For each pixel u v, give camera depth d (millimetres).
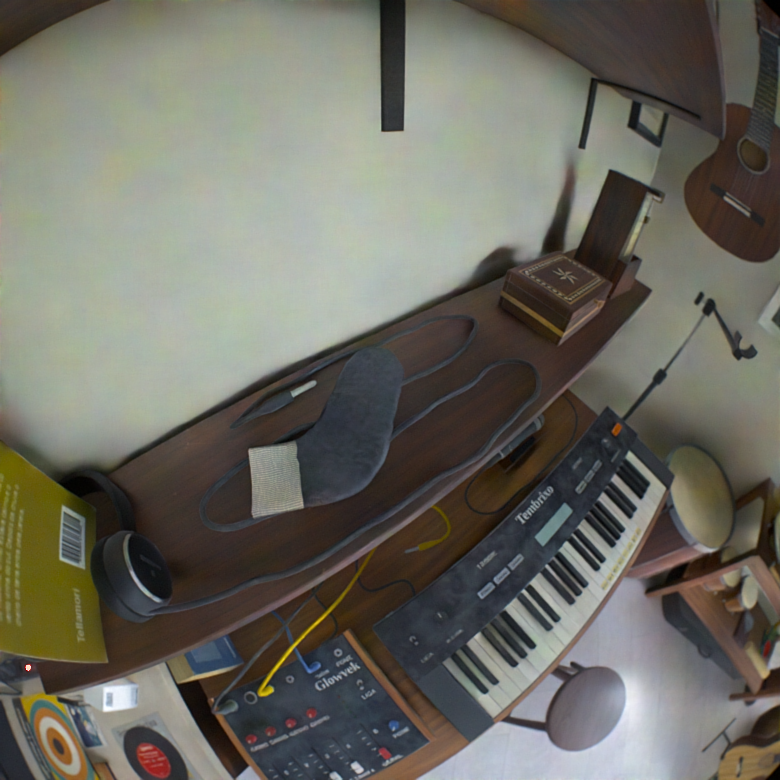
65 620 126
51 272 141
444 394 328
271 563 221
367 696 383
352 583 549
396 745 318
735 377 703
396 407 309
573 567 484
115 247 168
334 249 295
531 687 396
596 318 422
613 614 952
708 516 692
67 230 134
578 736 414
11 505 123
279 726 335
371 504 255
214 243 220
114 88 92
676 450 884
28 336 149
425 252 371
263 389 336
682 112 199
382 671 446
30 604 100
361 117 210
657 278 882
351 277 332
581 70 260
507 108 270
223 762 298
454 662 425
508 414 311
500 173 344
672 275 818
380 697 381
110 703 254
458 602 463
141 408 267
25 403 170
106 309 190
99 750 194
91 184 127
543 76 250
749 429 681
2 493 117
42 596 116
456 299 439
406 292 401
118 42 68
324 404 322
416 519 646
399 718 354
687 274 759
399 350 371
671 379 989
